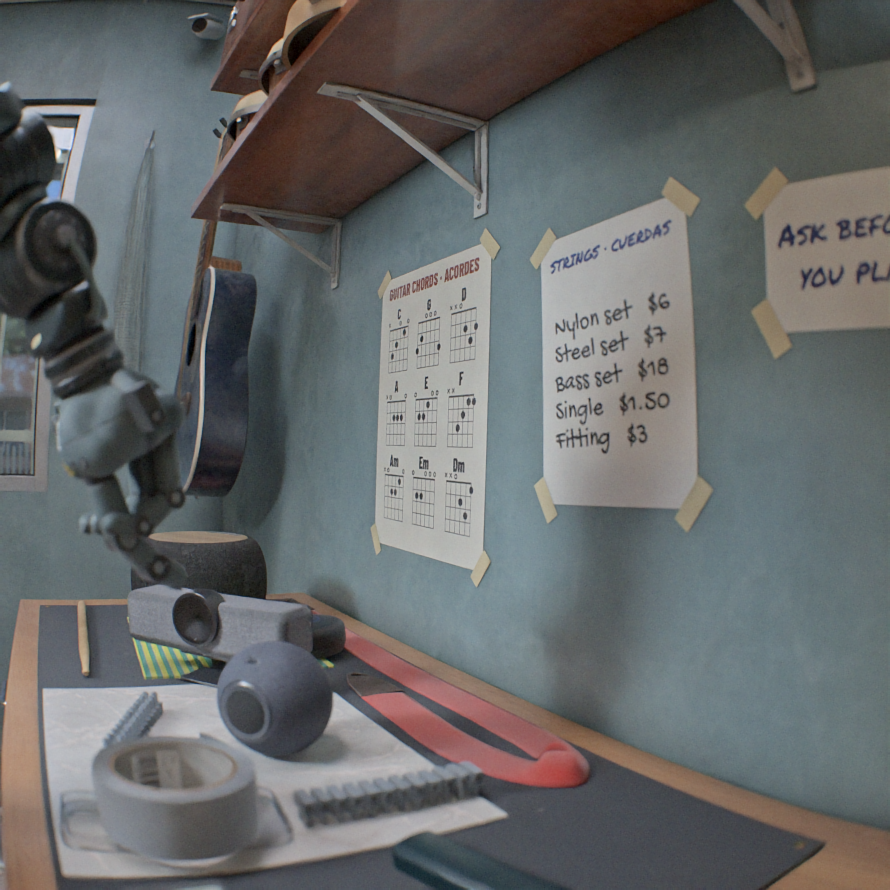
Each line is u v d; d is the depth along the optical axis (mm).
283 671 559
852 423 466
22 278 416
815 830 418
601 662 686
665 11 578
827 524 482
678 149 606
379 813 481
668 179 617
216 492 1465
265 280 1700
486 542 863
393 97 806
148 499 523
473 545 885
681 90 597
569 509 736
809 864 370
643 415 649
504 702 764
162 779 446
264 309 1693
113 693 685
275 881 376
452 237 948
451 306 943
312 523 1365
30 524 1709
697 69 576
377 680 810
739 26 525
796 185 497
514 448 820
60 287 433
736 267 557
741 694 539
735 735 539
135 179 1838
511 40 668
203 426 1357
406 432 1042
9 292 430
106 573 1819
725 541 565
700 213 588
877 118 420
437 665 907
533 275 795
